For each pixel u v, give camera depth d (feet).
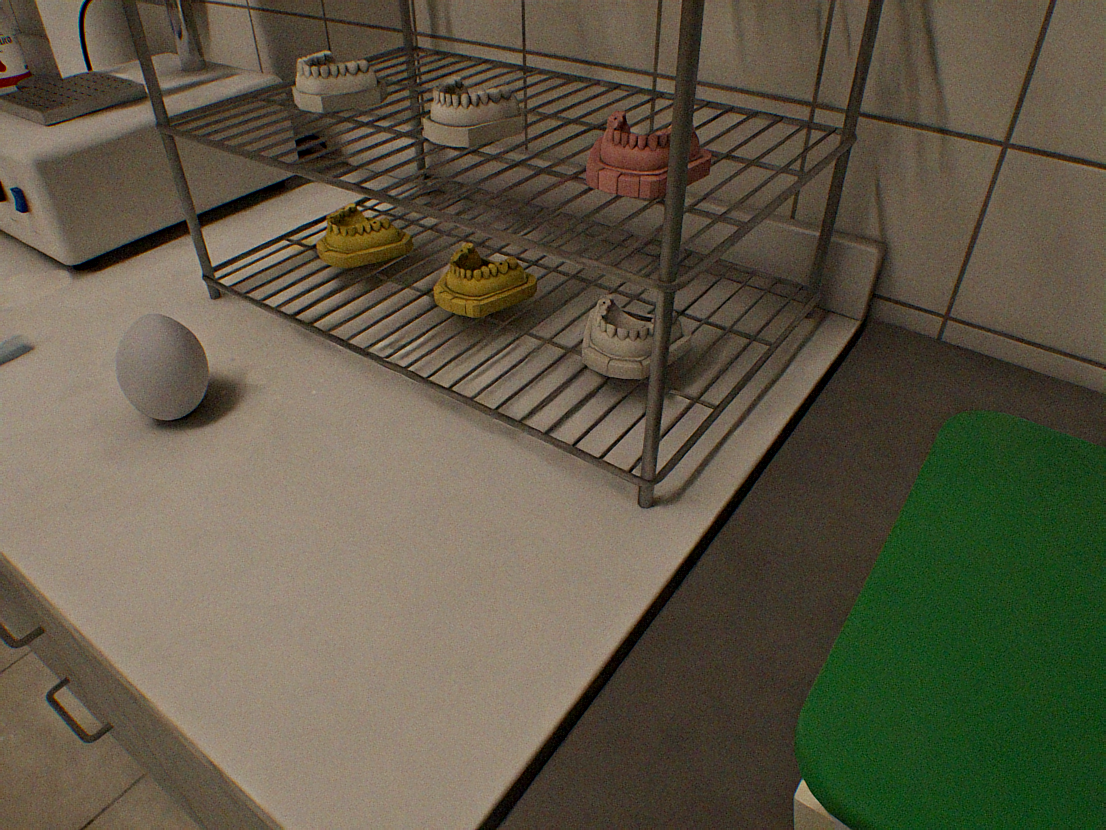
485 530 1.589
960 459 1.292
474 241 2.468
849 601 1.441
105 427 1.855
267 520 1.611
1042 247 1.876
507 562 1.522
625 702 1.281
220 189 2.745
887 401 1.924
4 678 4.503
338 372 2.031
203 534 1.579
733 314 2.252
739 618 1.413
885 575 1.097
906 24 1.801
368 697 1.289
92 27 3.231
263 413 1.895
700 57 2.149
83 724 4.280
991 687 0.952
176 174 2.086
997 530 1.163
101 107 2.490
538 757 1.230
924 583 1.085
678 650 1.361
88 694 3.285
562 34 2.368
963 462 1.286
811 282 2.166
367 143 3.073
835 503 1.644
